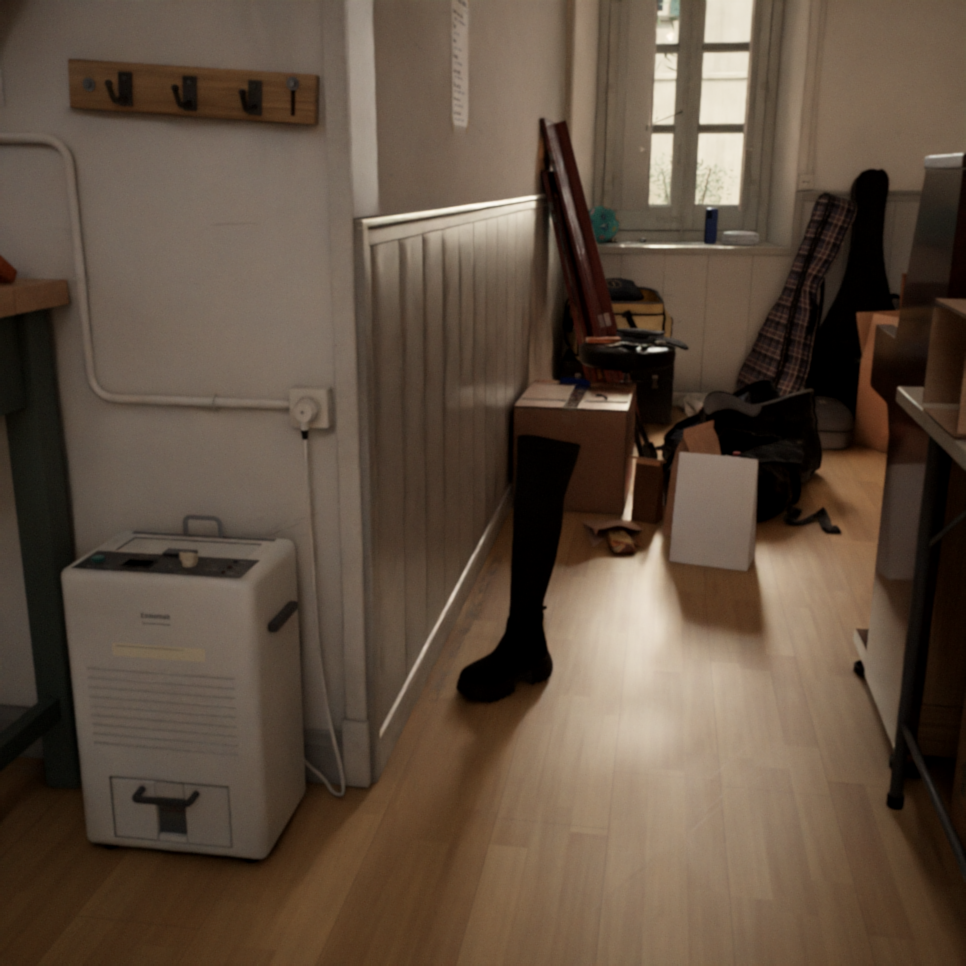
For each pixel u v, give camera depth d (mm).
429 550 2439
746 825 1889
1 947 1594
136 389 1884
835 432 4442
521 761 2090
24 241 1847
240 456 1885
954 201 1778
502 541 3347
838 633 2681
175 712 1711
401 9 2033
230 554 1749
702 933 1621
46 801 1959
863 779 2035
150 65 1711
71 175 1787
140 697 1716
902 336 2110
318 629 1880
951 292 1787
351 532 1874
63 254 1841
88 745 1755
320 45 1684
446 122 2476
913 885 1735
